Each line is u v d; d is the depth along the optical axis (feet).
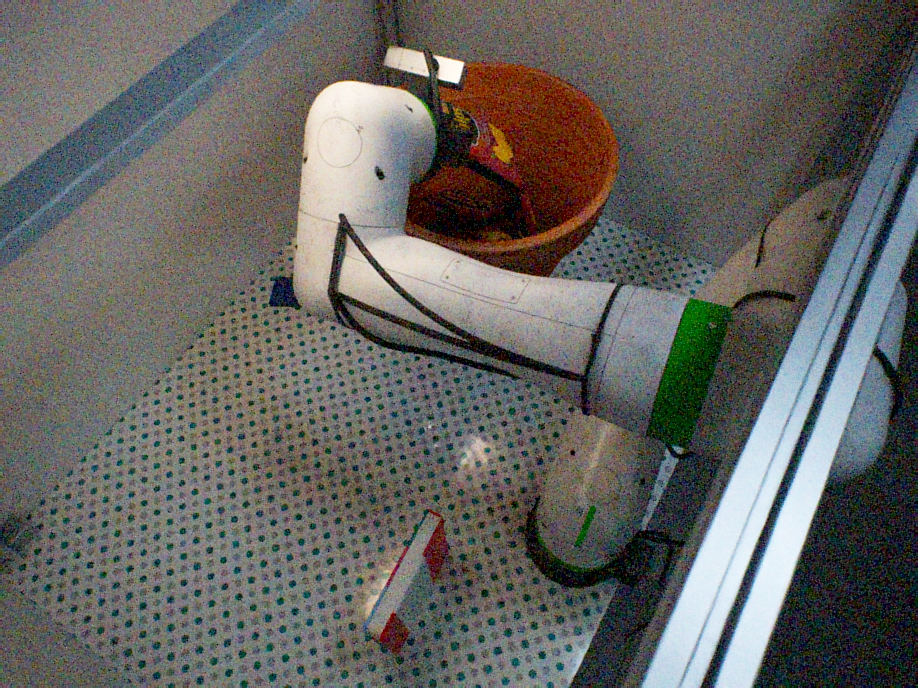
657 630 0.962
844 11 2.849
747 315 1.742
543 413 3.842
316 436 3.784
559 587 3.359
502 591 3.352
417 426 3.808
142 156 3.140
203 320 4.090
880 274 1.230
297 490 3.626
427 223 4.134
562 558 3.089
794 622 5.608
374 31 4.244
